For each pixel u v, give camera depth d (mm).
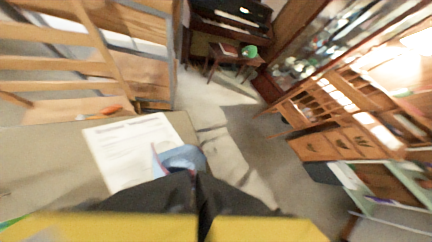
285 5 1623
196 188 83
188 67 1689
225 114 1435
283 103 1198
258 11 1395
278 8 1661
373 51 1104
